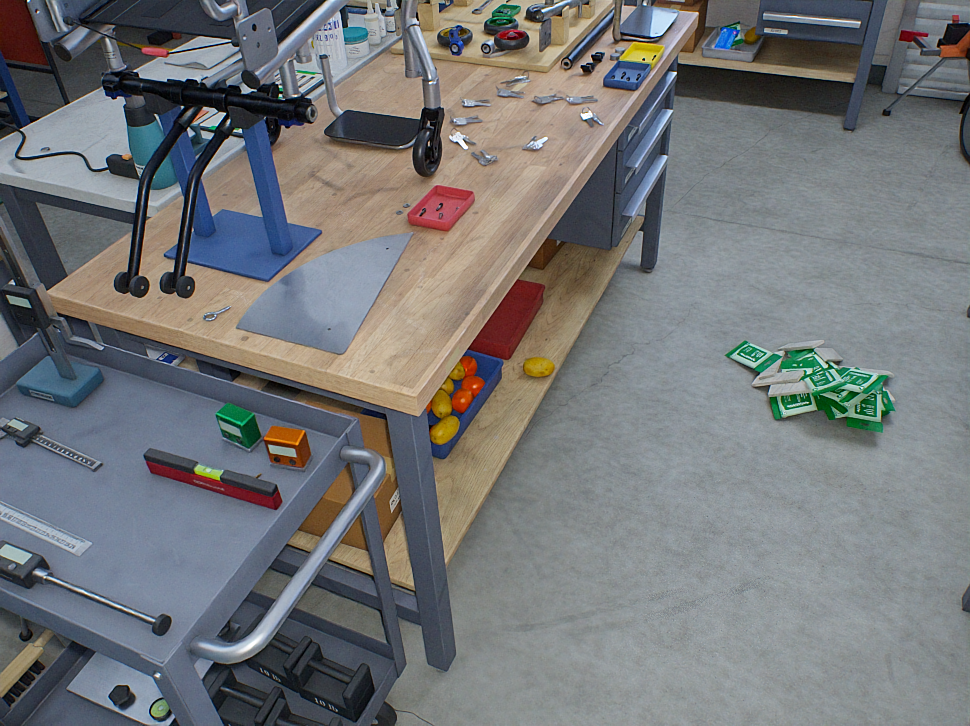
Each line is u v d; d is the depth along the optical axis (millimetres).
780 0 3641
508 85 2137
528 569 2078
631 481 2283
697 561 2074
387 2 2447
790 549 2089
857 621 1928
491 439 2112
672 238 3217
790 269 3023
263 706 1581
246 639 1007
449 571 2083
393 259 1536
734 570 2049
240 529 1205
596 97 2065
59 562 1174
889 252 3079
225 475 1231
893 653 1863
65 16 1332
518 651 1907
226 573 1147
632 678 1845
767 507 2194
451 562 2104
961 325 2736
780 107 4082
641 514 2194
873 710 1766
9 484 1293
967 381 2530
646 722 1768
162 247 1610
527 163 1811
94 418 1401
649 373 2621
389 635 1623
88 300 1483
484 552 2123
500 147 1876
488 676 1863
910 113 3968
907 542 2090
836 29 3619
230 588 1080
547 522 2188
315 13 1322
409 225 1633
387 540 1882
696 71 4476
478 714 1797
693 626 1936
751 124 3952
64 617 1039
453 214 1652
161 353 2435
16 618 2033
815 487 2239
